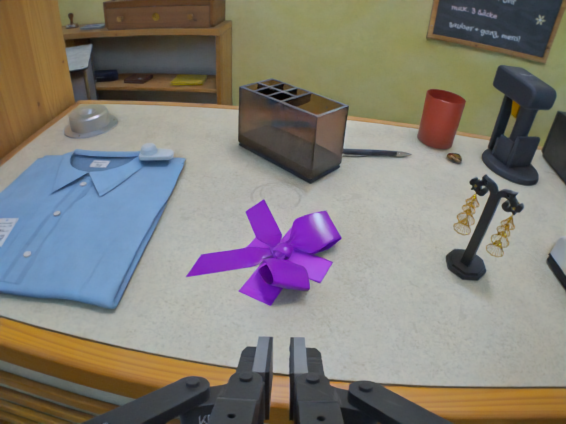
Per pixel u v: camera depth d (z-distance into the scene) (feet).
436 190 1.844
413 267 1.399
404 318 1.205
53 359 1.003
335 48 5.377
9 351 1.032
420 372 1.042
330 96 5.857
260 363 0.470
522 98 1.807
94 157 1.894
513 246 1.519
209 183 1.791
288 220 1.593
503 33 4.790
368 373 1.042
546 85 1.783
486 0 4.556
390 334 1.154
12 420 1.850
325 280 1.332
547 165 2.198
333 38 5.287
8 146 1.989
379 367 1.058
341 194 1.767
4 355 1.063
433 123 2.146
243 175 1.860
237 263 1.377
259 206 1.660
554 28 4.564
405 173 1.960
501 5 4.554
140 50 5.664
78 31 4.883
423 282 1.338
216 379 1.006
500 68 1.924
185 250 1.419
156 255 1.389
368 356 1.088
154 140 2.132
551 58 4.874
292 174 1.888
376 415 0.359
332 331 1.159
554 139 2.132
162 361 1.037
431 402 0.959
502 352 1.089
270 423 1.032
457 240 1.537
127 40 5.570
